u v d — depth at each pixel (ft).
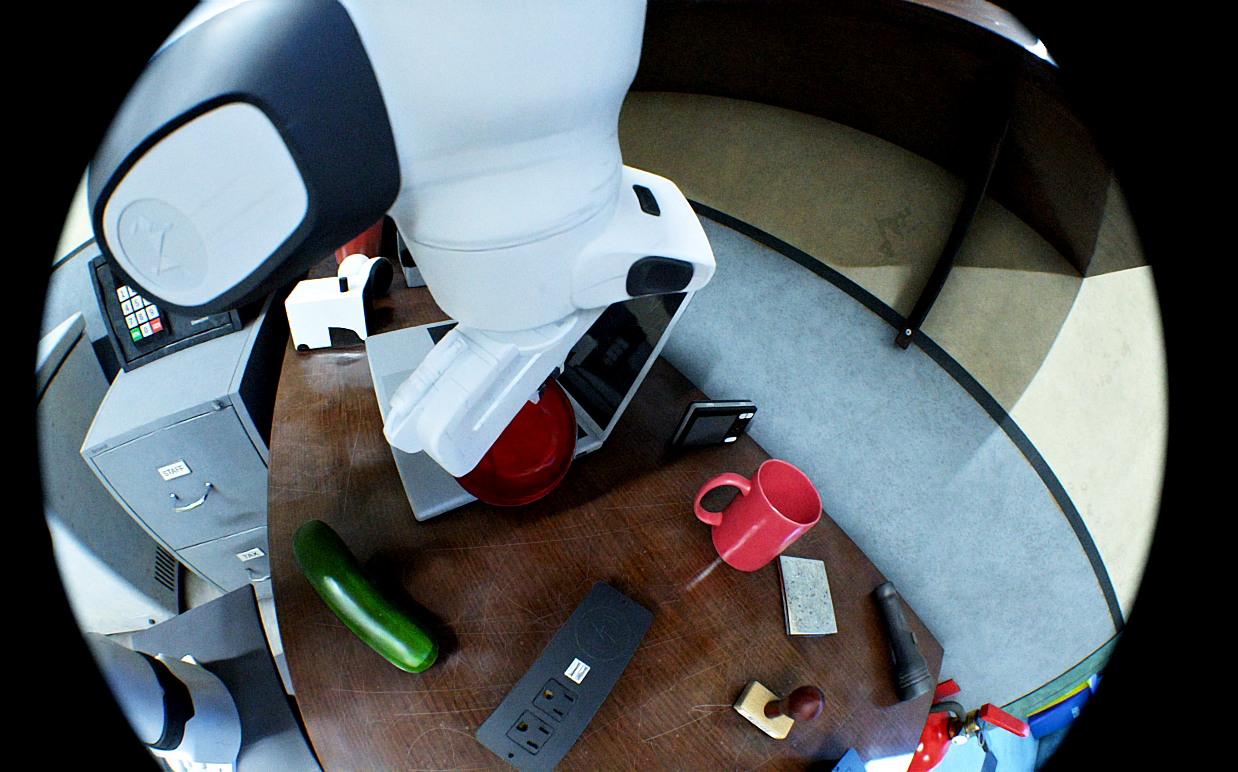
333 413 1.080
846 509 1.298
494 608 0.779
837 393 1.261
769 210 1.286
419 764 0.405
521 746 0.446
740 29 0.514
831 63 0.473
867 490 1.200
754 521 0.928
